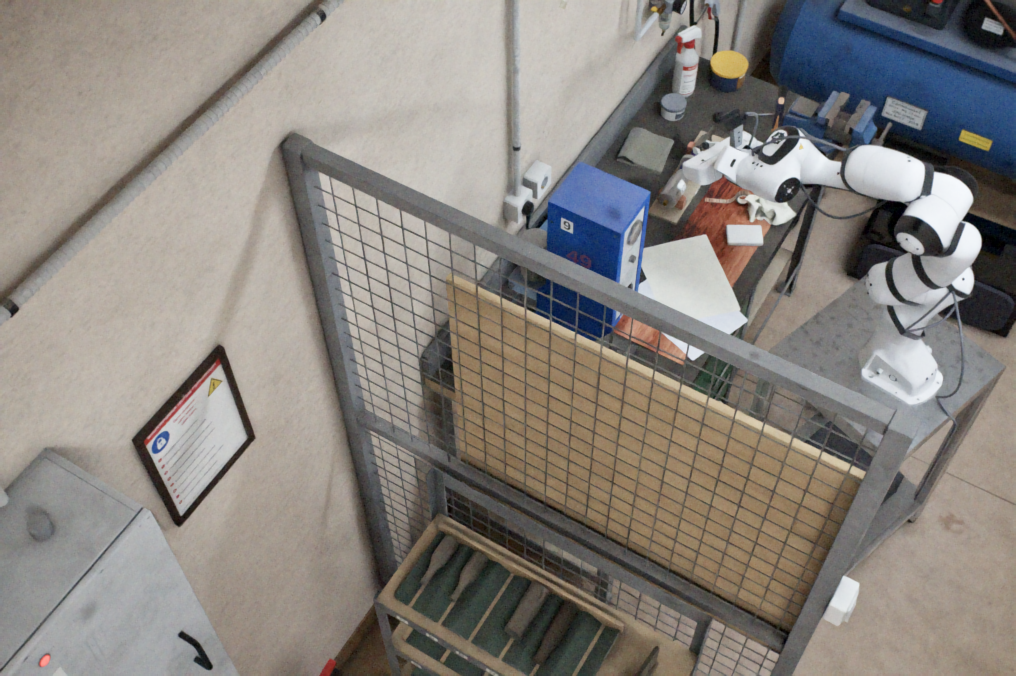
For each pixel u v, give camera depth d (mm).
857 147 2692
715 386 3486
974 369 3180
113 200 1731
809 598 2253
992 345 4293
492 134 2900
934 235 2576
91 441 1988
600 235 2604
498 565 2780
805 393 1812
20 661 1686
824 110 3555
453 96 2625
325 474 2892
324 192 2311
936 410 3106
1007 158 4330
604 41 3302
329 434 2813
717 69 3766
